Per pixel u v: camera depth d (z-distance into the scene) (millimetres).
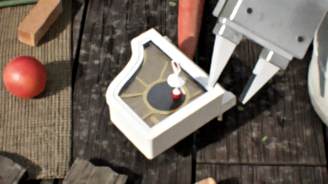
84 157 898
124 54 1014
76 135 921
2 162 869
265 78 732
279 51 727
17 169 862
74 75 1006
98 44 1029
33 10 1036
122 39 1034
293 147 900
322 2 705
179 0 1048
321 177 869
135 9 1076
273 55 725
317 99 905
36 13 1033
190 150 901
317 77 891
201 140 911
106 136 919
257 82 732
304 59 1000
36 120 935
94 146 909
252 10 690
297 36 706
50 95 963
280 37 703
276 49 726
